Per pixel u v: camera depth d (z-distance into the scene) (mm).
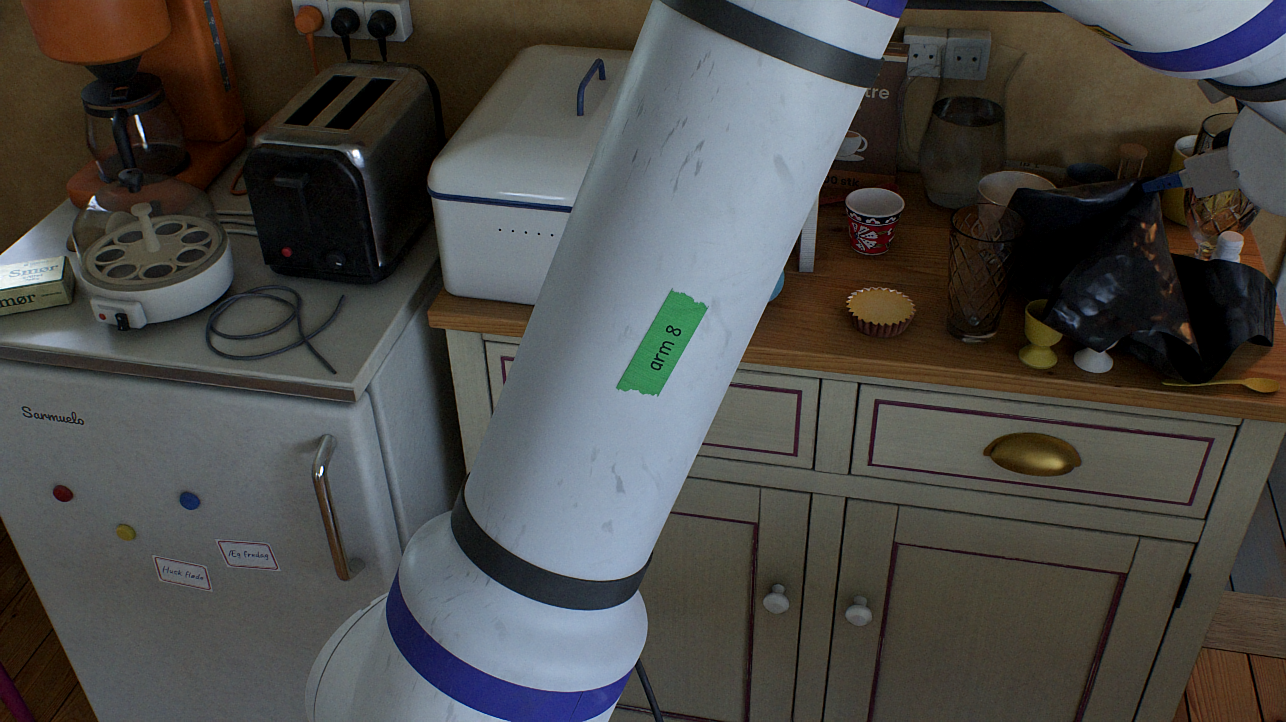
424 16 1657
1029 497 1375
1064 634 1499
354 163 1359
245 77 1778
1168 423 1273
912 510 1422
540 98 1408
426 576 691
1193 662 1471
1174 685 1501
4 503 1546
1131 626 1458
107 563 1576
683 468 669
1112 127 1544
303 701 1671
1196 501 1326
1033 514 1386
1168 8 477
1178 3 474
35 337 1377
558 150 1309
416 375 1475
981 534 1422
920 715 1649
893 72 1479
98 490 1488
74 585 1622
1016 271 1330
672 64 573
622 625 710
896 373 1295
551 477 645
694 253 592
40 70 1849
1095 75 1509
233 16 1721
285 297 1431
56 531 1558
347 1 1635
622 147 597
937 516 1420
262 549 1488
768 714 1707
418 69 1525
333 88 1504
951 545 1442
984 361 1285
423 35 1675
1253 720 1927
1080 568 1423
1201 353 1245
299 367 1320
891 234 1443
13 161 1969
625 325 609
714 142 572
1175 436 1279
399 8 1624
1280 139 901
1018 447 1314
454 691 676
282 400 1333
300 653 1604
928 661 1582
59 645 2103
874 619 1546
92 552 1568
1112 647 1485
